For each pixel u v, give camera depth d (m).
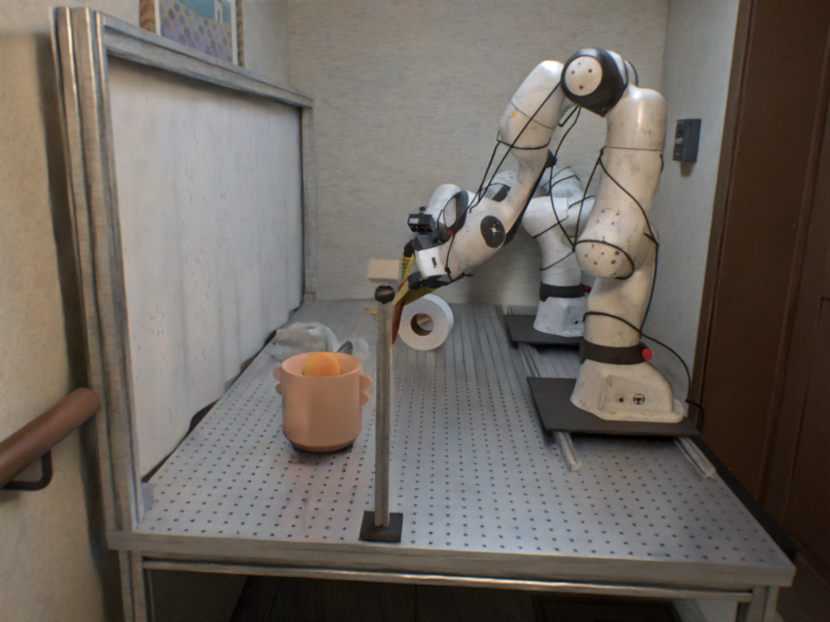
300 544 0.949
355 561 0.951
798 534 1.755
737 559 0.922
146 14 1.146
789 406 1.809
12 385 0.821
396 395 1.505
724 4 1.812
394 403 1.459
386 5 2.286
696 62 1.994
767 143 1.709
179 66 1.085
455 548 0.938
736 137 1.720
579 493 1.092
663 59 2.279
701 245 1.922
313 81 2.357
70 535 0.967
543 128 1.349
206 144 1.355
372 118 2.376
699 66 1.970
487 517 1.017
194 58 1.163
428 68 2.326
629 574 0.926
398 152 2.398
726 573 0.916
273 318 2.002
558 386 1.502
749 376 1.854
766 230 1.759
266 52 2.029
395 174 2.417
